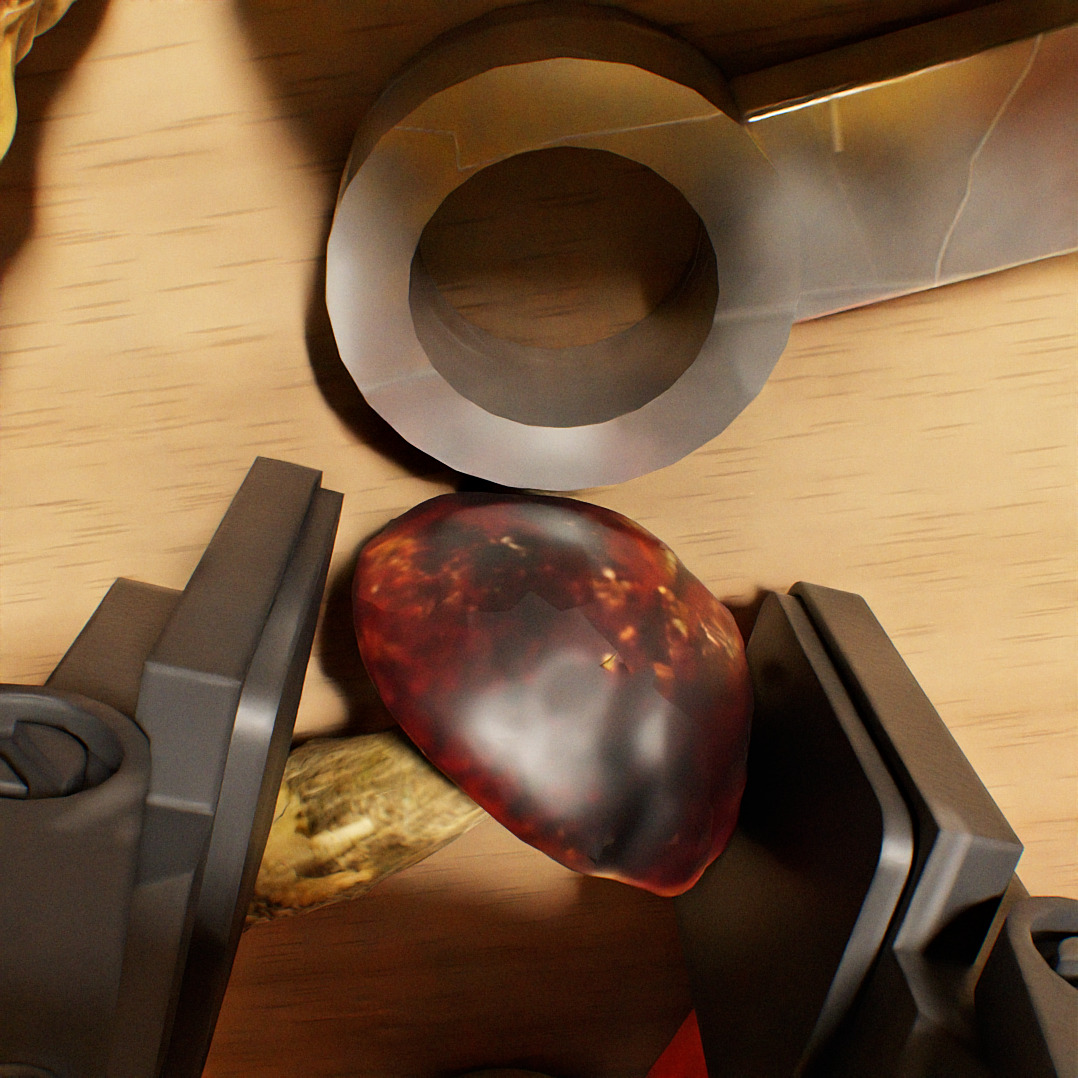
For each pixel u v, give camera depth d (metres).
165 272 0.101
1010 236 0.091
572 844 0.088
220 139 0.095
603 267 0.102
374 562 0.095
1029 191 0.089
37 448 0.110
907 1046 0.075
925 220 0.090
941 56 0.084
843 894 0.083
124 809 0.063
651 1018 0.159
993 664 0.127
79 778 0.066
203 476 0.112
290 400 0.108
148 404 0.108
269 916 0.121
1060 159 0.088
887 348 0.106
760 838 0.101
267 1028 0.159
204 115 0.094
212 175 0.097
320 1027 0.159
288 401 0.108
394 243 0.088
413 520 0.098
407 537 0.096
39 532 0.115
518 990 0.155
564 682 0.088
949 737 0.089
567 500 0.103
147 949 0.070
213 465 0.112
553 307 0.104
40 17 0.078
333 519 0.101
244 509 0.095
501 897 0.145
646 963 0.153
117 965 0.054
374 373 0.093
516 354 0.104
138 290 0.102
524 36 0.085
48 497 0.113
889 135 0.087
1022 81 0.085
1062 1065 0.064
